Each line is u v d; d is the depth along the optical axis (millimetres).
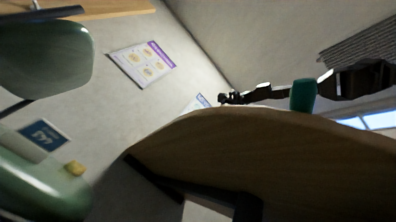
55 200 228
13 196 198
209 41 2029
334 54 1458
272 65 1828
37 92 452
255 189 340
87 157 824
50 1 836
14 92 392
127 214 849
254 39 1726
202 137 297
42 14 283
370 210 198
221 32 1865
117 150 936
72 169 442
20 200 201
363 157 151
